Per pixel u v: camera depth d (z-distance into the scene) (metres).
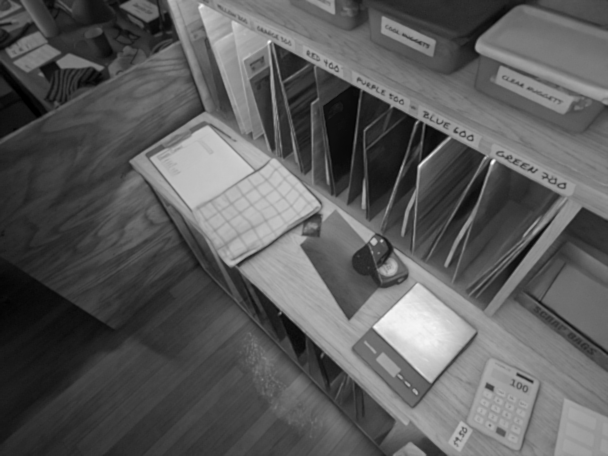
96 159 1.199
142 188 1.411
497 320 0.896
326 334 0.907
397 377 0.827
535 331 0.876
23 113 2.470
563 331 0.848
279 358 1.716
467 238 0.801
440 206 0.964
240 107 1.218
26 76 1.716
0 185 1.036
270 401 1.622
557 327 0.856
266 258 1.030
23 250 1.210
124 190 1.356
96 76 1.638
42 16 1.809
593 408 0.785
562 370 0.828
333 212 1.096
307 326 0.921
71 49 1.810
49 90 1.602
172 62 1.184
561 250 0.970
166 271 1.847
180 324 1.837
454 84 0.632
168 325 1.838
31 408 1.677
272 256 1.032
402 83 0.642
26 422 1.647
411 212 0.955
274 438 1.546
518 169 0.562
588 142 0.544
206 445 1.550
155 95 1.212
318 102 0.903
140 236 1.562
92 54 1.774
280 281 0.991
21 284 2.020
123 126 1.197
